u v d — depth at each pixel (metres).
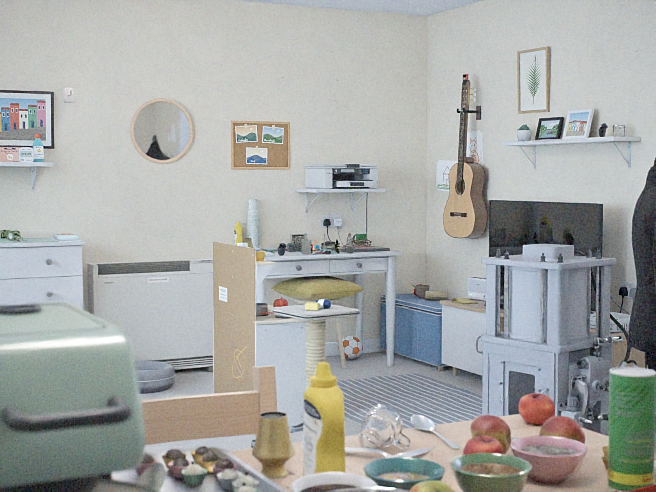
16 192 5.869
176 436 1.745
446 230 6.584
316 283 6.175
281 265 6.081
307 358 4.498
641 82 5.181
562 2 5.716
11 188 5.855
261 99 6.500
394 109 6.934
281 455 1.566
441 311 6.260
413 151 7.022
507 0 6.175
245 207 6.499
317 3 6.490
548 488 1.526
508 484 1.419
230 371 5.086
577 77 5.620
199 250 6.380
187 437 1.752
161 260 6.240
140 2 6.117
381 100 6.885
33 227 5.923
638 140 5.190
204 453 1.635
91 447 0.778
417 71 6.995
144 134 6.159
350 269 6.289
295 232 6.665
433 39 6.942
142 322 6.078
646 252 3.621
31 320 0.894
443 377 6.111
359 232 6.875
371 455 1.705
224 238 6.449
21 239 5.589
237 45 6.406
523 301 4.467
